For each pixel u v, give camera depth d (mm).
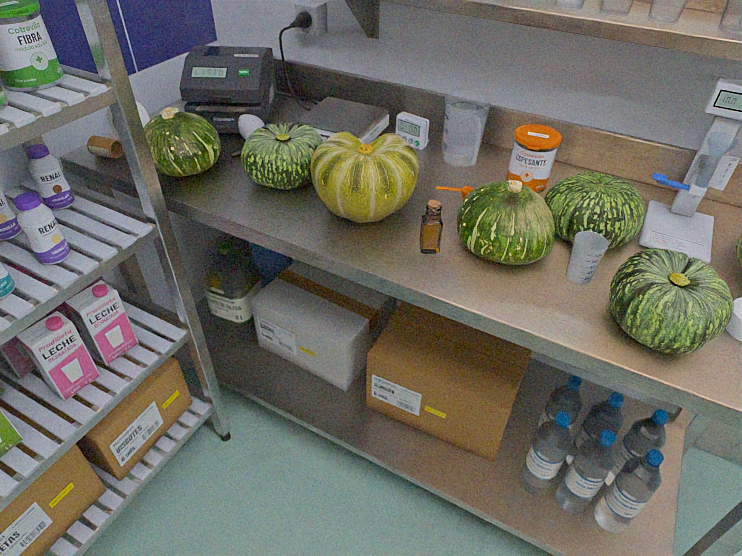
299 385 1627
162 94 1520
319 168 1004
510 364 1387
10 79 856
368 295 1621
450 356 1404
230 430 1728
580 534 1303
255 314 1632
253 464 1639
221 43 1636
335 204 1016
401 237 1053
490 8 1021
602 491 1388
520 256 936
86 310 1122
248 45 1590
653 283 801
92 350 1229
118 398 1187
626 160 1222
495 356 1407
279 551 1447
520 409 1577
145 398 1341
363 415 1550
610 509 1257
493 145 1360
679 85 1106
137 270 1536
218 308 1707
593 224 977
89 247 1040
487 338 1456
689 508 1562
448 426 1432
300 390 1613
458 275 969
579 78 1193
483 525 1512
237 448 1679
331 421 1532
